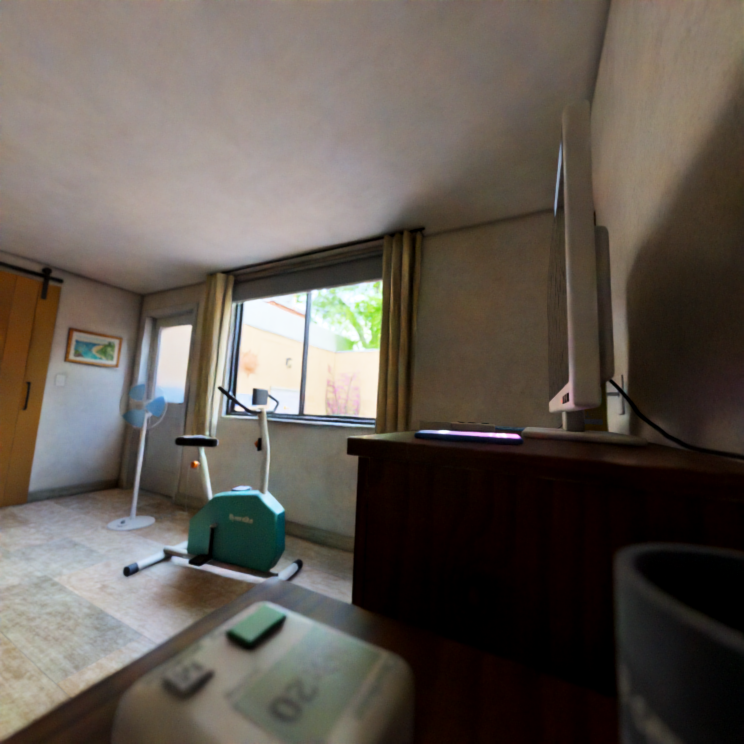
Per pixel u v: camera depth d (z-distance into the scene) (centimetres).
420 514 41.5
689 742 10.6
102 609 161.6
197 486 323.2
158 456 376.9
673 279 59.9
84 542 235.2
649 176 71.3
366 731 15.2
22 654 131.4
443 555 39.7
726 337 43.8
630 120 84.2
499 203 203.0
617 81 96.0
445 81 129.9
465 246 229.2
